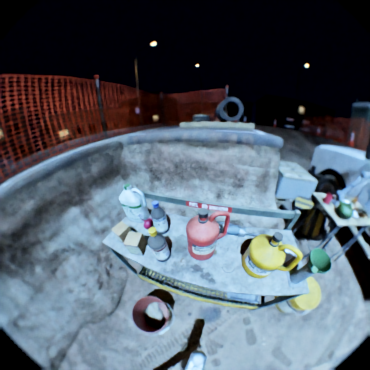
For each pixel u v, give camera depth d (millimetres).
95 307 575
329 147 1343
